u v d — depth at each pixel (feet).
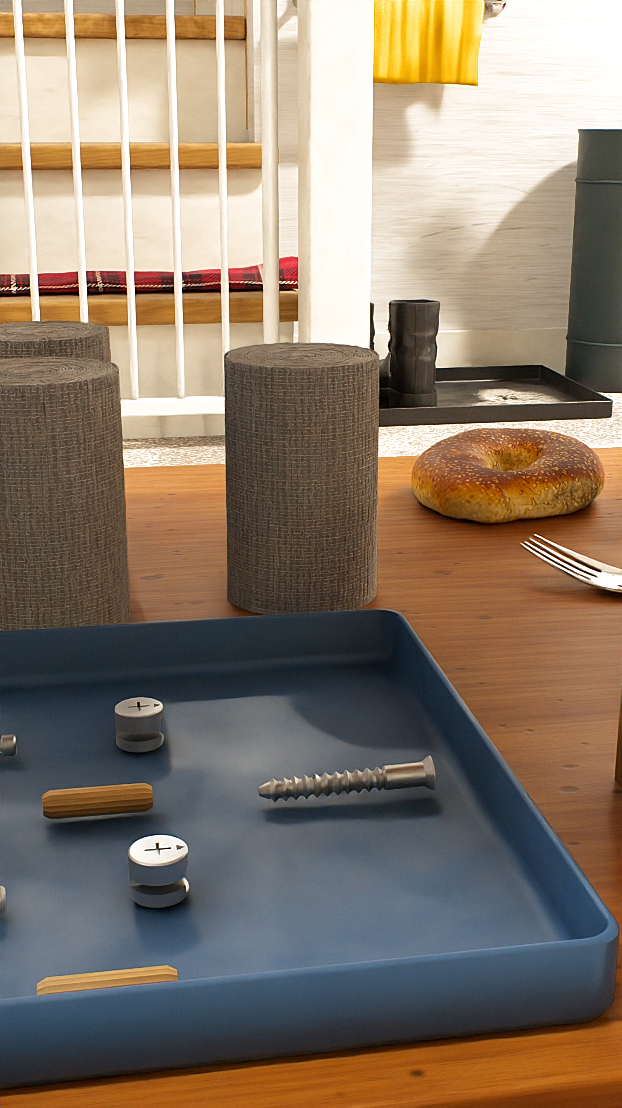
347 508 1.730
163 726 1.419
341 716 1.442
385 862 1.157
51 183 6.674
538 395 7.282
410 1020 0.926
